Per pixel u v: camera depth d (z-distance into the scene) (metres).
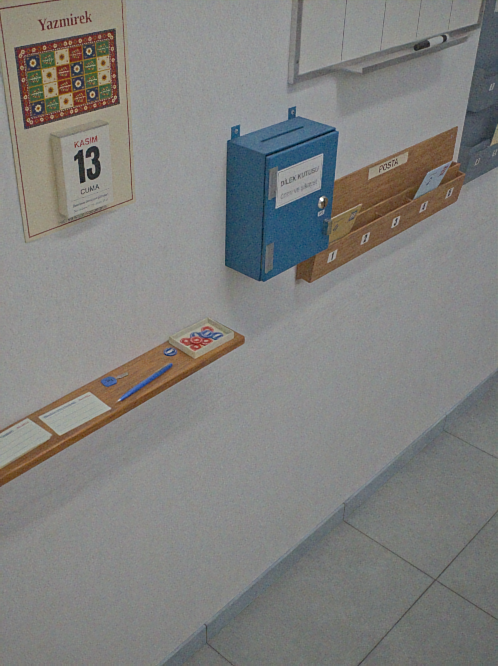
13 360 1.240
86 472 1.478
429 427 2.765
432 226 2.165
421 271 2.225
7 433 1.256
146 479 1.630
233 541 2.018
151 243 1.368
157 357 1.455
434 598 2.247
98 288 1.316
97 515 1.554
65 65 1.098
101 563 1.627
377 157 1.812
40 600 1.525
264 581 2.227
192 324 1.542
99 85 1.154
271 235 1.449
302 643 2.112
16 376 1.257
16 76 1.048
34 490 1.391
